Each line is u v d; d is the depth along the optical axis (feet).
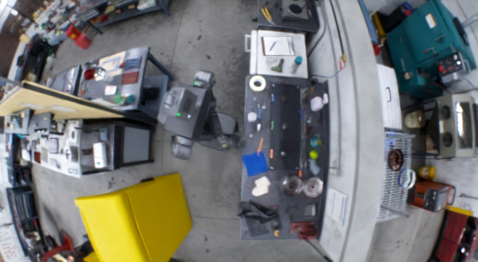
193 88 2.872
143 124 7.747
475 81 2.793
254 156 4.792
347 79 3.521
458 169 4.587
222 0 7.994
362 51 3.123
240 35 7.898
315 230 4.308
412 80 6.161
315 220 4.743
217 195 7.633
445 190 4.975
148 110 5.735
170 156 7.693
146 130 6.981
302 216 4.749
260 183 4.760
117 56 4.923
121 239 3.338
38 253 3.813
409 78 6.193
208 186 7.647
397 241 7.476
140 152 6.534
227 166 7.678
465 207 3.436
